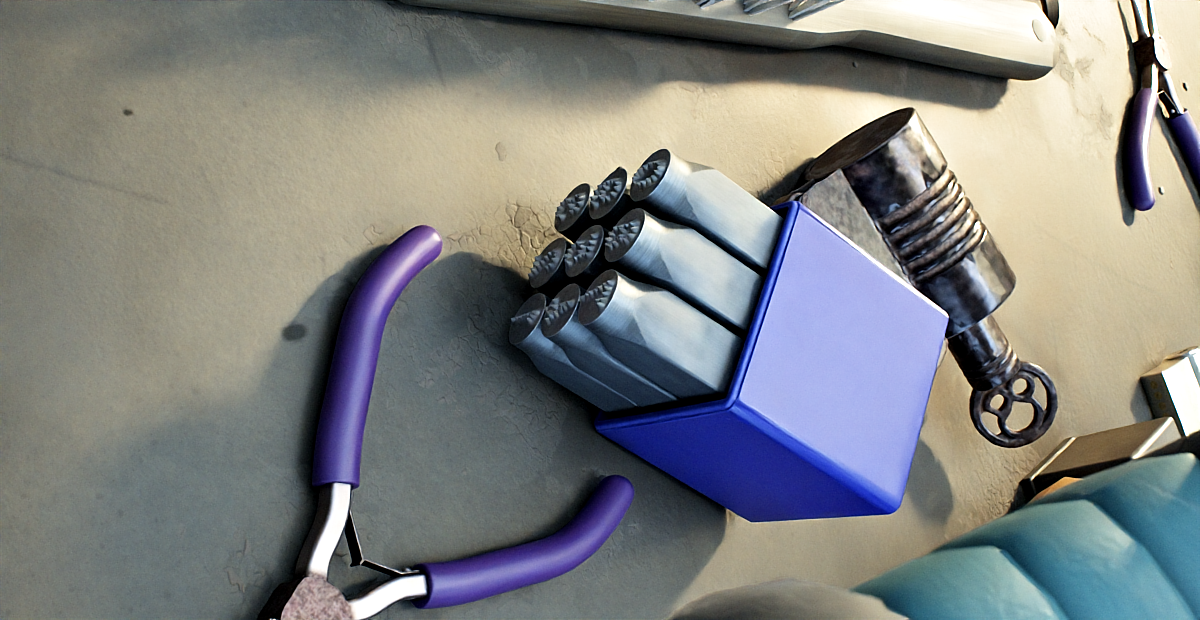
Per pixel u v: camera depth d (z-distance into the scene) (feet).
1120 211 1.656
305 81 0.901
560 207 0.970
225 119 0.852
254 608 0.773
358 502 0.838
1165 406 1.548
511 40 1.039
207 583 0.759
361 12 0.949
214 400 0.793
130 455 0.750
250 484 0.793
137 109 0.813
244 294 0.826
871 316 0.932
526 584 0.877
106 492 0.735
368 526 0.837
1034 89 1.594
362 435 0.823
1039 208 1.519
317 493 0.821
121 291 0.774
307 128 0.891
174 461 0.766
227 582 0.767
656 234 0.856
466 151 0.977
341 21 0.935
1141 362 1.580
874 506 0.916
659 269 0.857
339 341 0.842
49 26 0.790
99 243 0.773
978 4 1.423
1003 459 1.327
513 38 1.041
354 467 0.808
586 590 0.936
